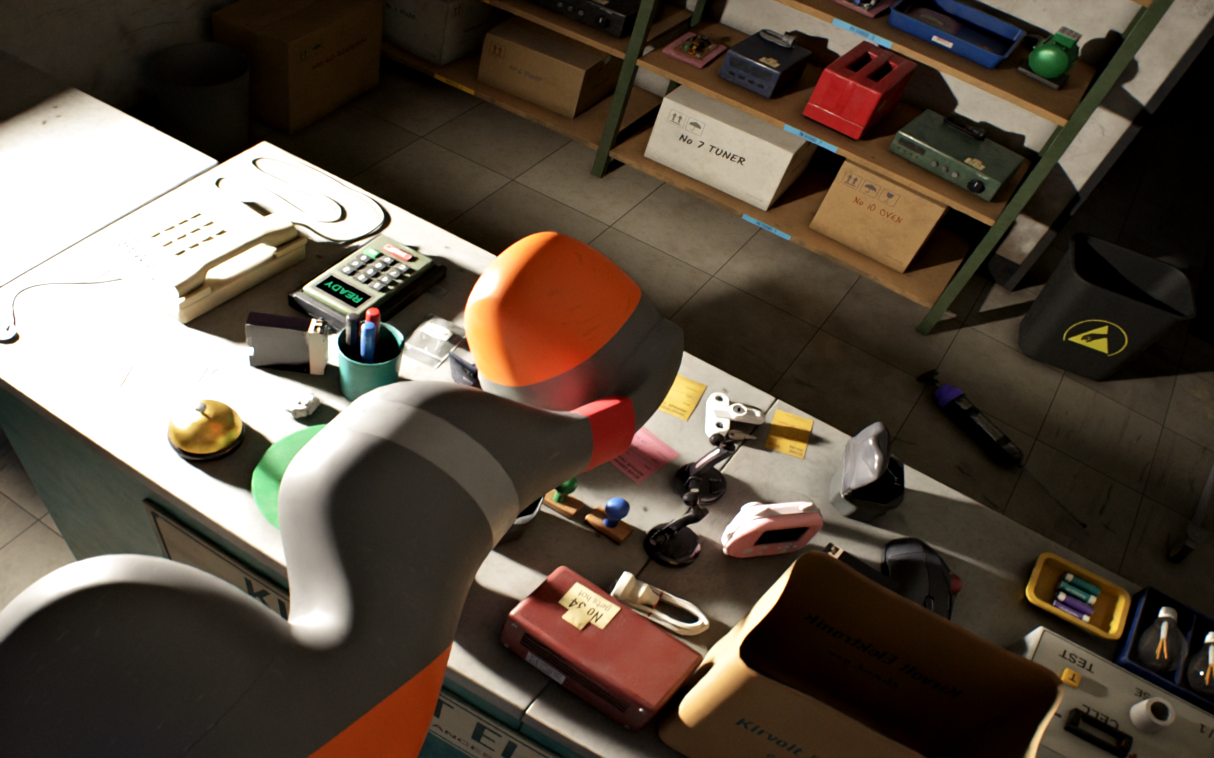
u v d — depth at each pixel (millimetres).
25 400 1089
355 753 478
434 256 1347
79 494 1336
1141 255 2624
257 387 1143
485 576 1035
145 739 428
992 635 1098
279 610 1177
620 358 709
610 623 928
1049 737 945
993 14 2427
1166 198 3612
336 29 2716
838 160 2986
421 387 614
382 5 2845
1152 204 3555
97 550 1535
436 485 566
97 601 446
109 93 2539
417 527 552
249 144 2785
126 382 1110
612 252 2748
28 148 1348
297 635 504
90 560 481
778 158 2670
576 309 691
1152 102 2365
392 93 3081
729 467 1196
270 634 484
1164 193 3636
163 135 1420
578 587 948
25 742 417
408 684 515
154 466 1044
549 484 656
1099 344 2643
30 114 1400
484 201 2796
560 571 957
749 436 1232
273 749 449
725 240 2879
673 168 2871
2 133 1361
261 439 1096
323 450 577
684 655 919
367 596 529
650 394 705
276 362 1154
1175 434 2695
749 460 1209
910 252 2683
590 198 2894
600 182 2956
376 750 487
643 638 923
